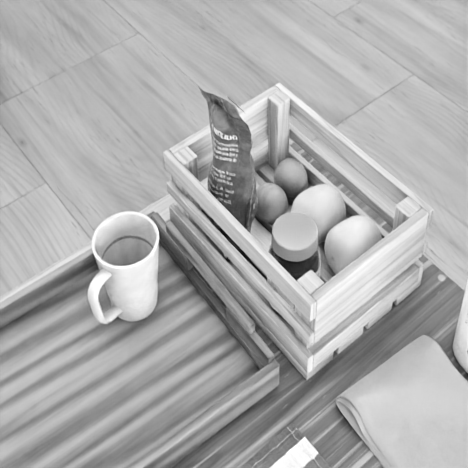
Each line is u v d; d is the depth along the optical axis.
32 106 2.561
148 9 2.912
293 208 1.058
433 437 0.897
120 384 0.950
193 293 1.037
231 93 2.580
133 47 2.759
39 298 1.026
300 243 0.935
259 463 0.887
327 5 2.899
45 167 2.372
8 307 0.999
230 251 0.992
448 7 2.872
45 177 2.343
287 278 0.898
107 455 0.890
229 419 0.917
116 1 2.952
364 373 0.961
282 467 0.883
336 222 1.051
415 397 0.919
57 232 2.198
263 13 2.876
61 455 0.891
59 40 2.797
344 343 0.977
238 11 2.888
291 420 0.922
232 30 2.811
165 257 1.078
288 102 1.109
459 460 0.877
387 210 1.032
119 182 2.322
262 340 0.944
